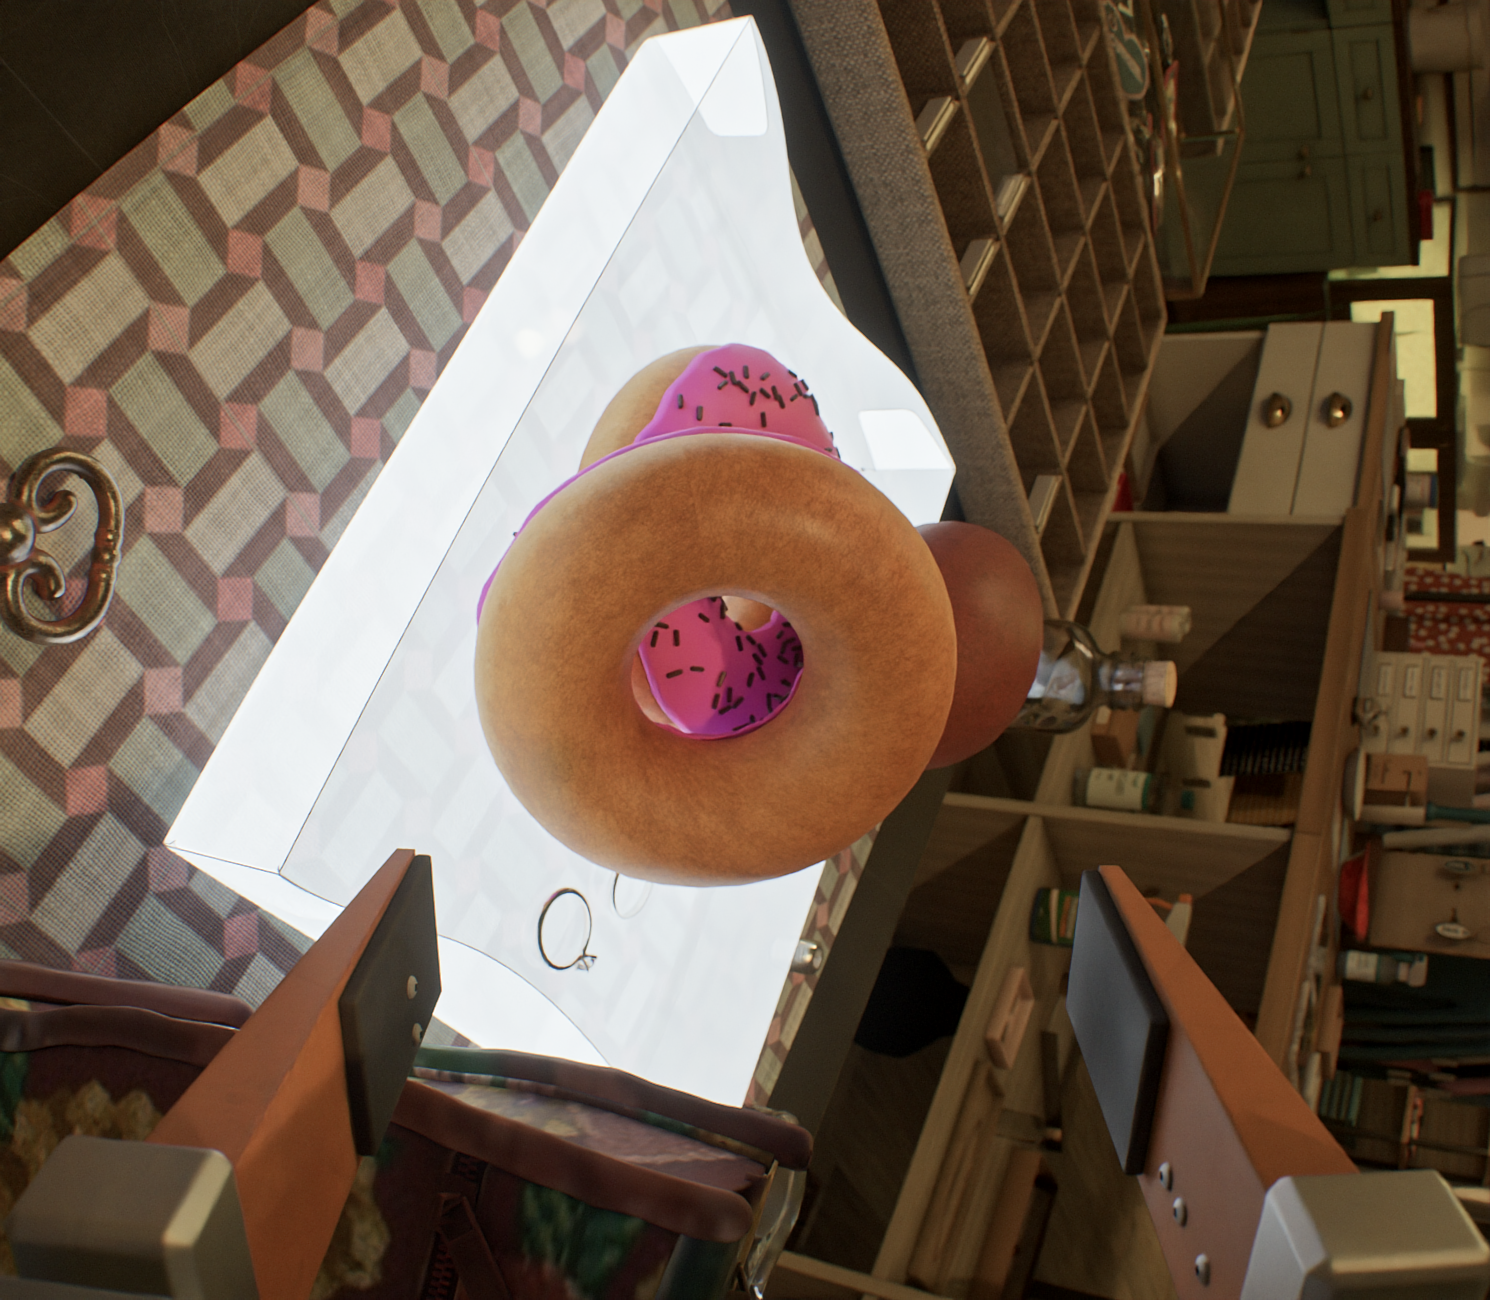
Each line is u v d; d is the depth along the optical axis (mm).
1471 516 4944
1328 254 3925
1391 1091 6104
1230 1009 125
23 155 194
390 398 266
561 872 322
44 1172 92
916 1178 1608
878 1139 2718
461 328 283
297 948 252
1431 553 4548
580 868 328
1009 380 510
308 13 239
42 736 203
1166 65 754
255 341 236
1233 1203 106
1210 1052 118
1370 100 3517
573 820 279
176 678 225
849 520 264
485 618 270
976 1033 1743
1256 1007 2107
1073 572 588
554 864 319
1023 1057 1926
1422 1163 5810
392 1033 139
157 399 219
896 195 427
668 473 259
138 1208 89
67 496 198
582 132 314
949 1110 1675
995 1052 1785
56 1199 89
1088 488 619
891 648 273
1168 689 431
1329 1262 87
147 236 214
